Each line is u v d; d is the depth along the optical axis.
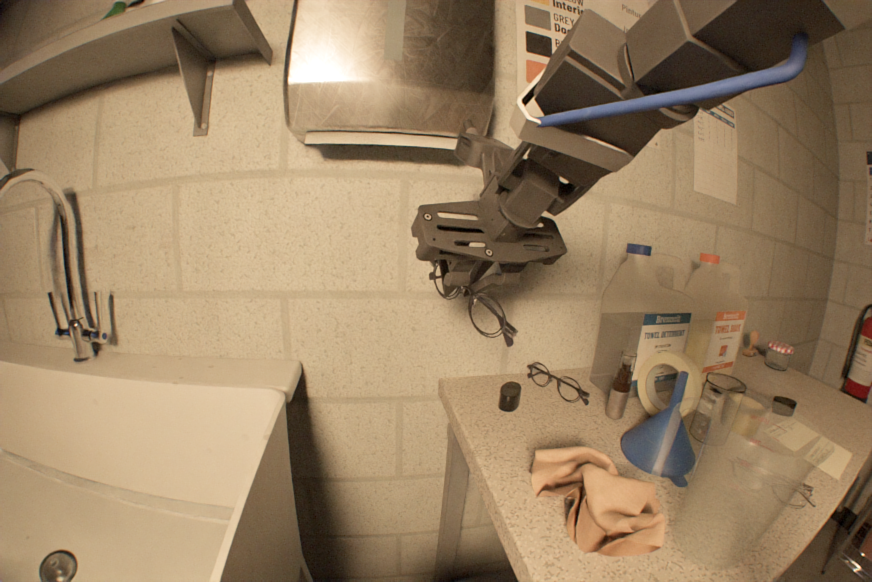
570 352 0.672
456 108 0.418
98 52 0.284
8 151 0.335
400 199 0.547
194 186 0.481
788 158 0.686
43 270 0.439
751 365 0.644
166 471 0.455
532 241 0.305
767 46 0.057
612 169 0.172
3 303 0.421
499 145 0.299
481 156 0.294
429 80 0.388
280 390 0.461
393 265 0.571
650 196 0.621
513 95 0.531
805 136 0.687
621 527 0.216
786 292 0.813
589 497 0.258
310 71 0.361
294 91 0.371
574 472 0.300
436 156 0.539
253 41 0.397
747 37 0.058
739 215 0.684
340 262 0.555
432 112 0.420
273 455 0.367
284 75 0.359
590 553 0.243
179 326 0.530
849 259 0.794
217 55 0.418
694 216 0.654
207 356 0.551
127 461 0.438
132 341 0.517
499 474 0.368
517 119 0.165
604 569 0.222
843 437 0.284
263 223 0.518
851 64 0.502
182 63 0.348
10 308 0.429
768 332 0.830
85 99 0.384
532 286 0.621
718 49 0.070
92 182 0.432
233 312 0.543
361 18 0.352
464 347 0.627
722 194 0.654
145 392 0.428
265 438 0.348
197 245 0.505
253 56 0.443
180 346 0.538
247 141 0.480
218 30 0.343
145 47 0.326
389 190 0.540
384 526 0.711
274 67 0.456
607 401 0.533
